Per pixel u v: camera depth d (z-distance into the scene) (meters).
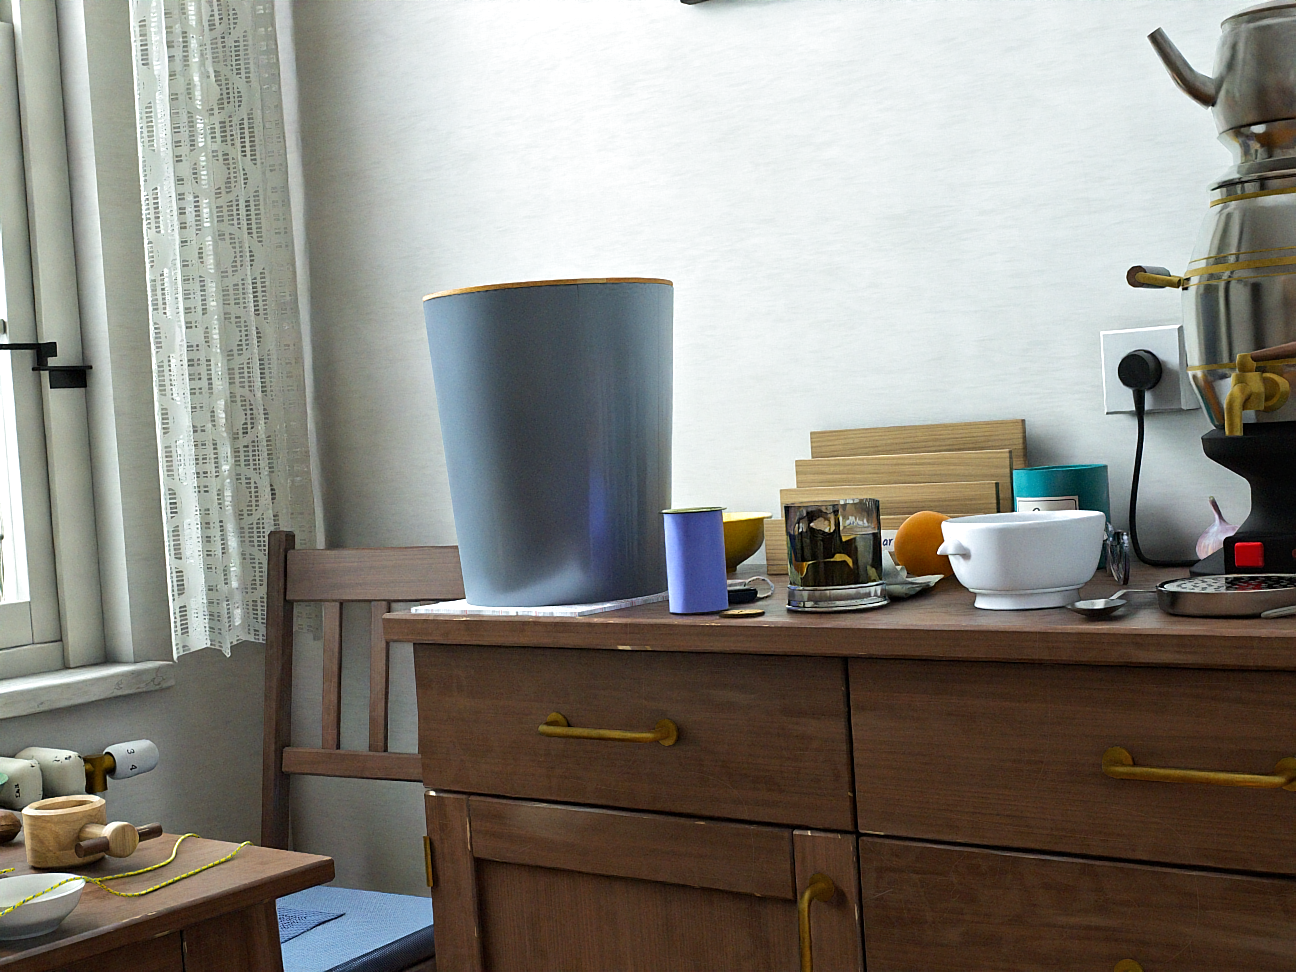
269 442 2.442
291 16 2.478
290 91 2.490
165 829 2.425
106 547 2.411
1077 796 1.337
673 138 2.092
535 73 2.214
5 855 1.691
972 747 1.389
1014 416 1.851
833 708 1.465
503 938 1.723
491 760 1.706
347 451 2.471
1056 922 1.355
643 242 2.130
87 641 2.405
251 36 2.417
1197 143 1.712
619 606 1.656
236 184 2.369
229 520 2.370
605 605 1.653
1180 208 1.727
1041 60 1.804
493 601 1.705
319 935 2.012
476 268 2.298
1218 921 1.277
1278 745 1.242
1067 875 1.347
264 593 2.396
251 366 2.380
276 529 2.574
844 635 1.430
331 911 2.117
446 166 2.318
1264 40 1.423
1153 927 1.308
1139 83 1.743
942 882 1.414
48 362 2.370
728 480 2.079
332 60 2.434
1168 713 1.289
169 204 2.296
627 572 1.696
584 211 2.182
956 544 1.442
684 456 2.115
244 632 2.372
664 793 1.580
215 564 2.344
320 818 2.560
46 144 2.377
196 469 2.339
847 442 1.953
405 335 2.385
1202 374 1.459
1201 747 1.276
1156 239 1.744
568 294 1.649
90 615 2.410
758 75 2.013
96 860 1.636
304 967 1.899
